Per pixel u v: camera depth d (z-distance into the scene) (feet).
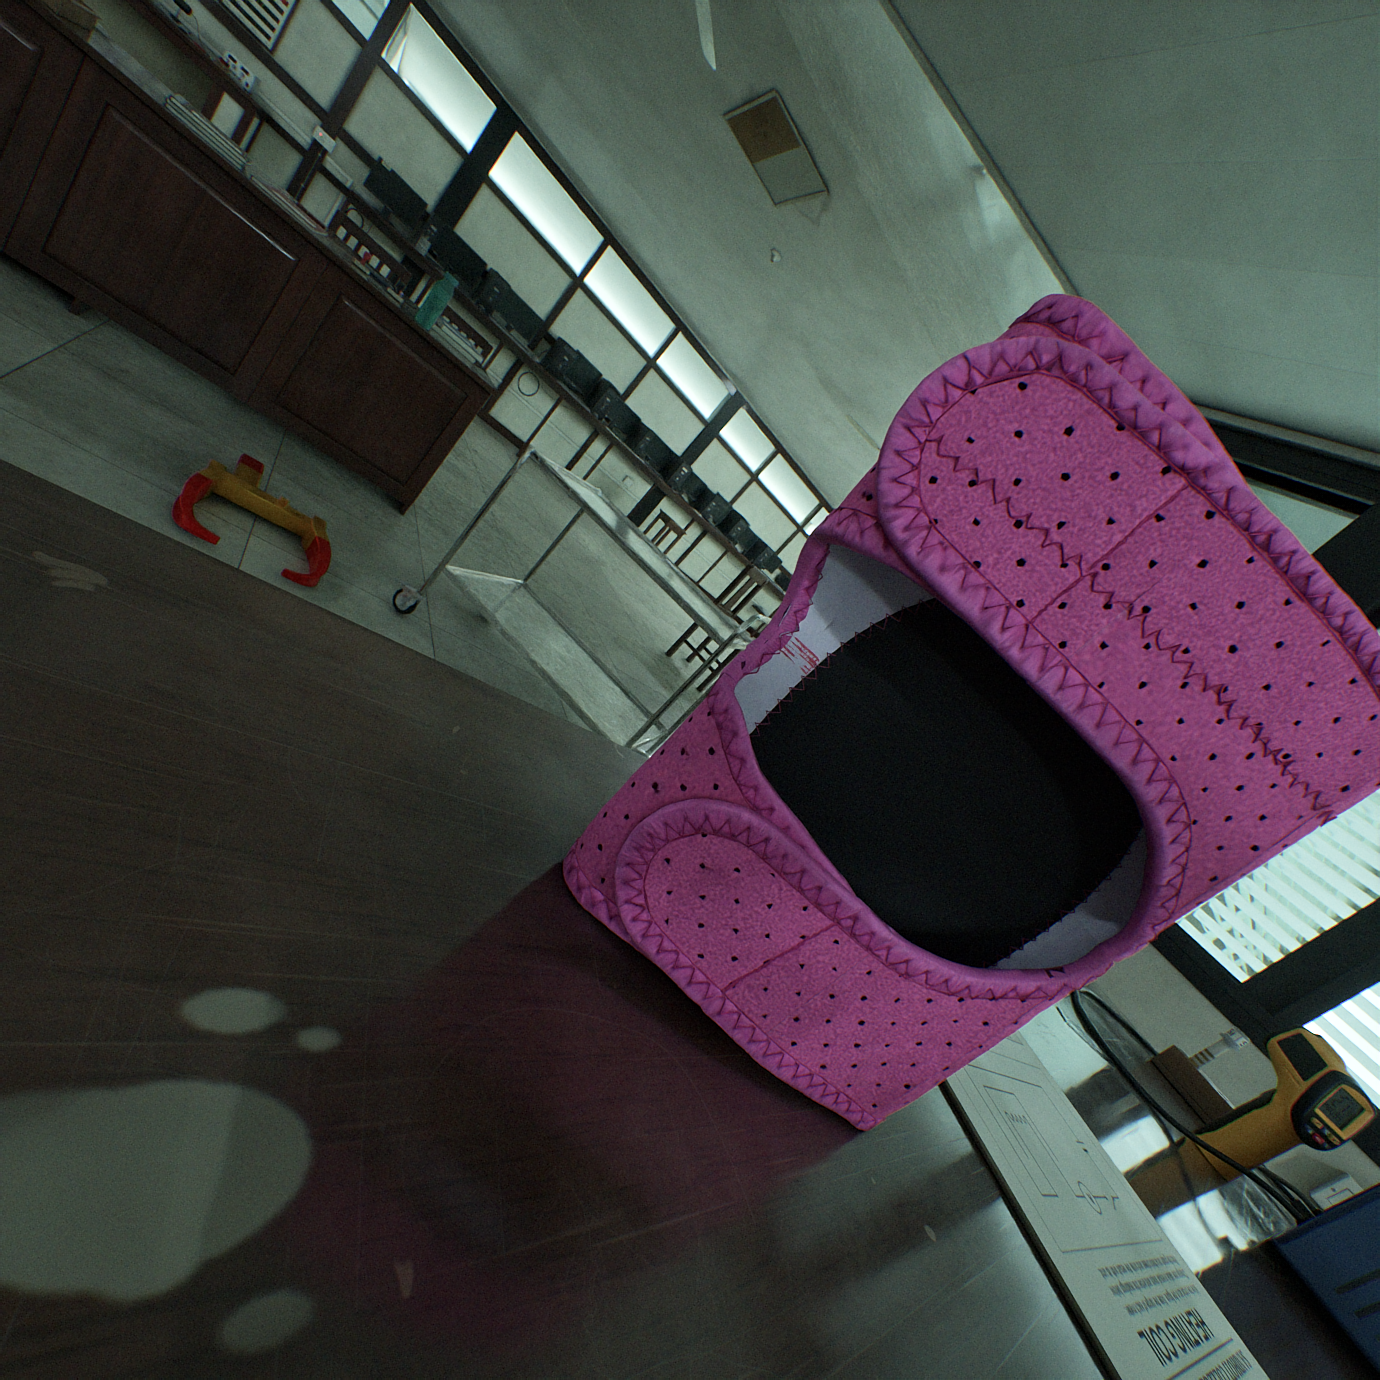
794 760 0.701
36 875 0.349
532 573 8.491
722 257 17.071
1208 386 6.637
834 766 0.699
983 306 10.199
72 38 5.612
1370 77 4.168
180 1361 0.261
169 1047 0.335
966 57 6.508
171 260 6.788
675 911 0.635
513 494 16.337
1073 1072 1.677
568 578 13.891
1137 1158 1.505
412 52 21.876
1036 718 0.670
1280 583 0.494
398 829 0.572
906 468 0.507
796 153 12.188
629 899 0.636
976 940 0.748
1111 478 0.494
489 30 14.856
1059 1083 1.503
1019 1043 1.478
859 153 10.811
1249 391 6.292
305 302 7.427
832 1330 0.506
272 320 7.413
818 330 17.236
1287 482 6.258
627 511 26.258
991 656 0.656
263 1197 0.316
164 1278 0.273
